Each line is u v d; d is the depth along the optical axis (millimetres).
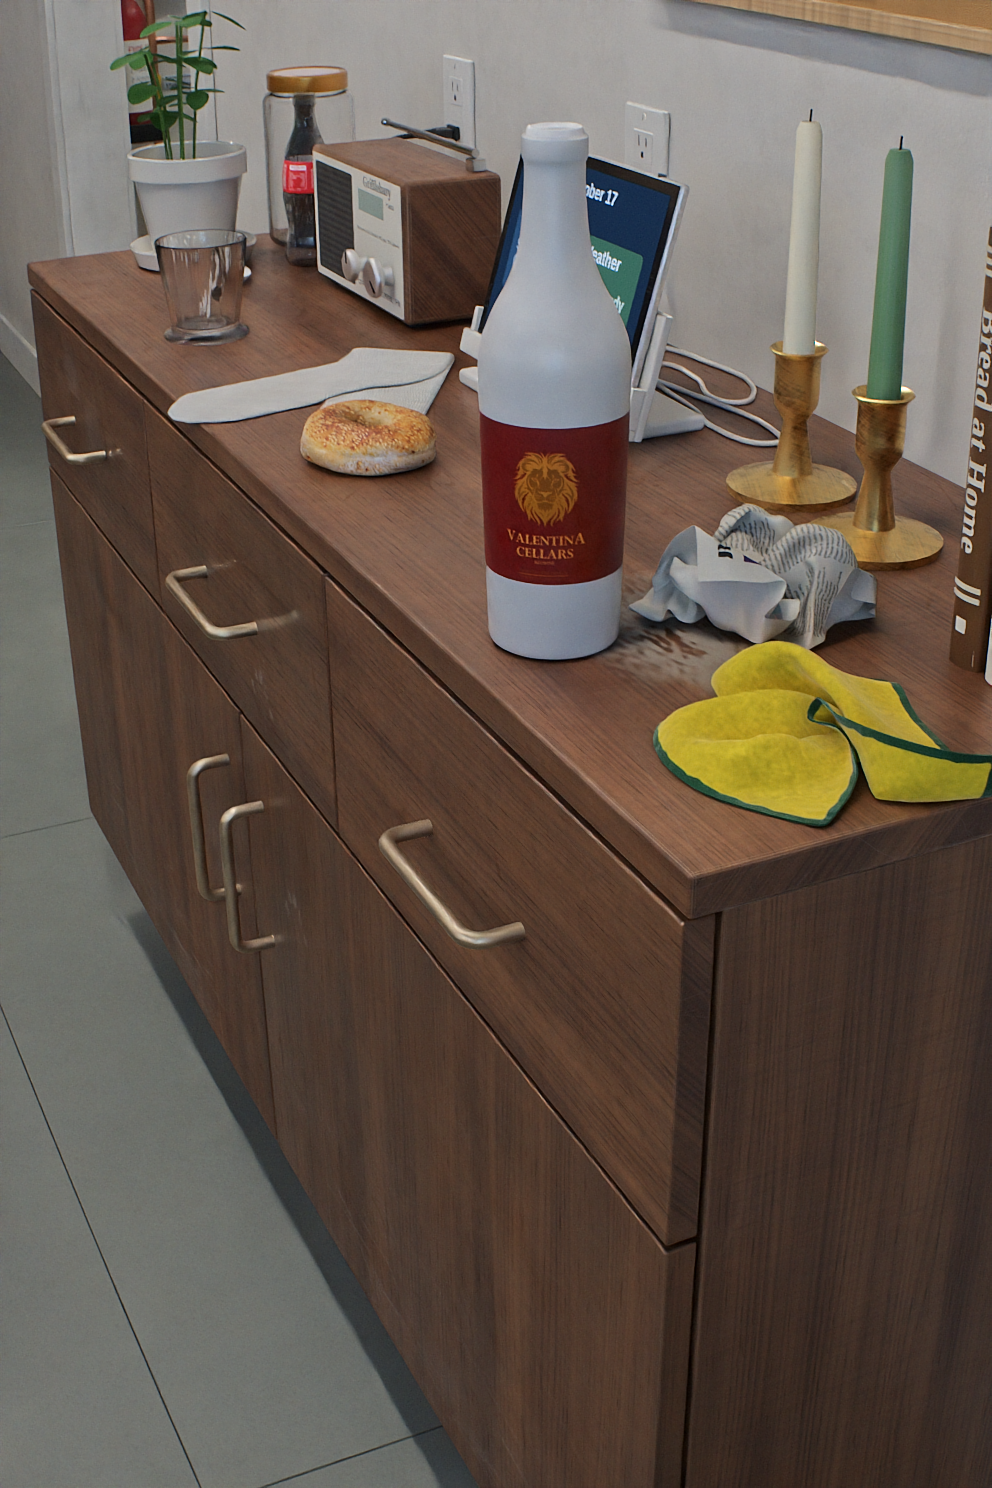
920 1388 1097
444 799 1102
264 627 1379
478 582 1136
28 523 3584
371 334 1652
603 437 975
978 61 1176
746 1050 901
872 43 1272
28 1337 1688
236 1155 1923
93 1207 1850
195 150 1868
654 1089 914
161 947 2270
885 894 896
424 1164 1294
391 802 1193
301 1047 1543
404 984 1248
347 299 1768
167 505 1579
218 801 1628
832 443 1369
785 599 1045
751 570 1037
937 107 1225
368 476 1311
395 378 1502
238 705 1496
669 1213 931
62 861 2452
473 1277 1247
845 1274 1014
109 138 3667
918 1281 1047
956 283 1250
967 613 1006
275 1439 1582
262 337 1650
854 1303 1029
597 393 960
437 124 1976
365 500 1267
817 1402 1056
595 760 930
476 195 1621
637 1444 1035
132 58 1784
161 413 1547
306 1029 1515
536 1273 1130
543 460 973
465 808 1073
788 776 902
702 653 1041
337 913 1359
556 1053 1023
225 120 2651
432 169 1643
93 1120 1974
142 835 1984
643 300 1309
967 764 865
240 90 2561
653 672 1020
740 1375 1013
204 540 1488
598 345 953
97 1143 1940
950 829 891
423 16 1950
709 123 1488
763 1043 904
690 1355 994
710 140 1493
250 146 2570
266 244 1996
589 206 1378
